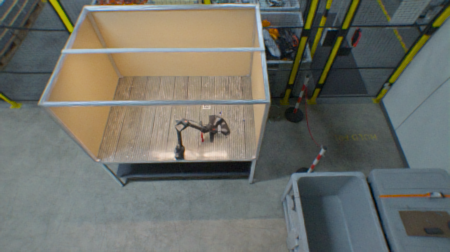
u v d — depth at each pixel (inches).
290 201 122.85
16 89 179.08
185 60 133.97
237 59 133.93
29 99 174.60
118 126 125.73
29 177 145.36
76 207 136.63
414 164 141.35
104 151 118.58
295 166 149.32
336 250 120.72
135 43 124.66
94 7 107.66
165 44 125.41
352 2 114.10
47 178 145.05
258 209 136.33
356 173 113.90
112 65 134.64
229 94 136.64
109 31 118.69
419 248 97.09
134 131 124.26
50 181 144.12
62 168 148.27
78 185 143.00
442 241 98.90
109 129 124.81
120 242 127.74
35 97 175.54
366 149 155.36
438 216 103.08
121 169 138.28
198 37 122.31
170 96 135.71
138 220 133.33
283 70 147.58
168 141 121.39
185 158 116.74
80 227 131.32
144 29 118.24
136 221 133.07
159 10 110.53
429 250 96.91
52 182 143.82
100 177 145.53
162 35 121.11
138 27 117.30
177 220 133.34
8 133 160.49
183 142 121.12
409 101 144.52
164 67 137.86
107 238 128.67
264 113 86.88
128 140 121.64
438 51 125.56
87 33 110.23
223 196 139.86
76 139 99.37
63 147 155.43
